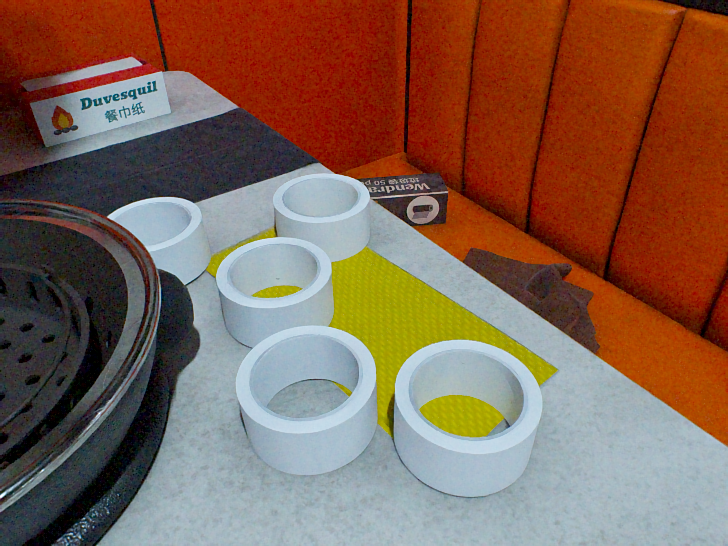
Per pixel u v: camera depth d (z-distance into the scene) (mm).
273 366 462
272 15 1175
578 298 1003
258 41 1185
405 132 1469
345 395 478
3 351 470
